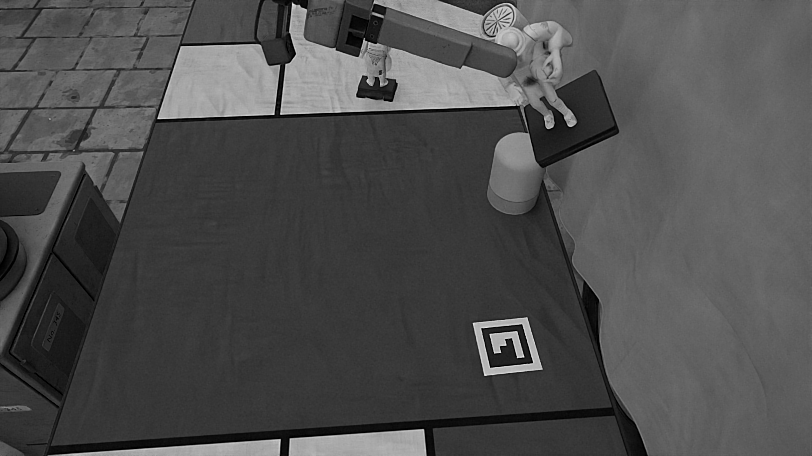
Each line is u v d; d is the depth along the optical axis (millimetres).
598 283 779
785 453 414
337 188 921
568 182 882
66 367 921
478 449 655
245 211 886
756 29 441
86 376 706
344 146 987
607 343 719
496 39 461
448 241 853
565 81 856
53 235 903
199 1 1298
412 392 698
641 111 601
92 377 706
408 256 834
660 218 601
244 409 682
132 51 2569
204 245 842
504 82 483
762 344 447
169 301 778
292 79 1110
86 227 1004
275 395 694
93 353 727
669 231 560
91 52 2560
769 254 426
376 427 670
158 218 875
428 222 877
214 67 1133
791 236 403
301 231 862
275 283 800
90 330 748
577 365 725
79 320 967
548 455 651
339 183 928
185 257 827
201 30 1219
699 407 541
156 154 967
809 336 397
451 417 679
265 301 780
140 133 2209
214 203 896
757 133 423
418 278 809
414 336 748
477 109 1057
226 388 699
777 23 414
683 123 546
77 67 2484
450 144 993
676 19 539
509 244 851
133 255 828
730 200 457
